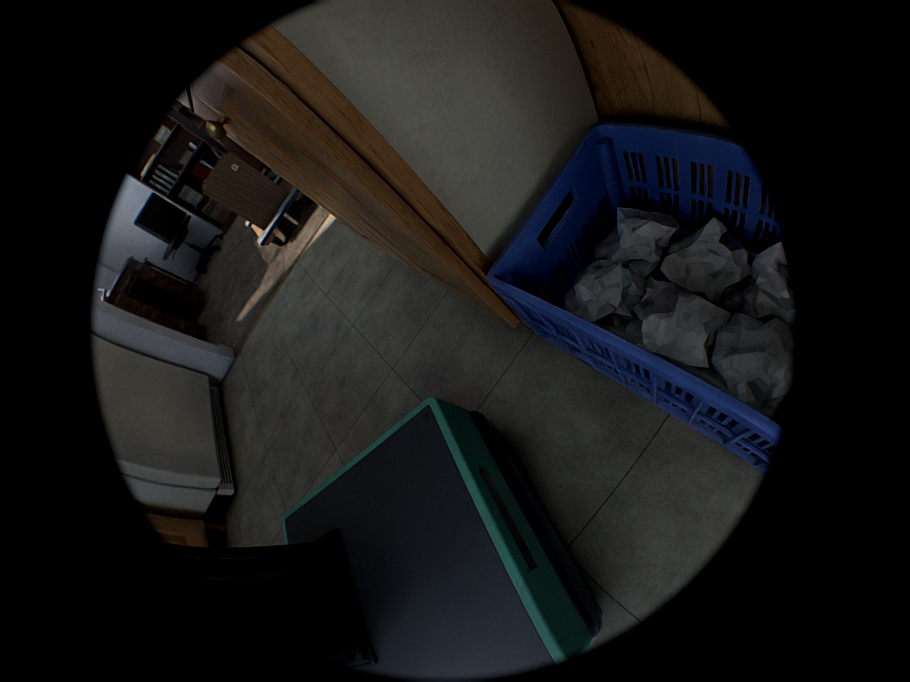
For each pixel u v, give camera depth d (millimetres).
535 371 651
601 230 495
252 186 1667
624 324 389
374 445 507
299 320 1366
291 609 340
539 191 425
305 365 1192
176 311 2534
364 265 1219
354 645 357
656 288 359
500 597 313
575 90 378
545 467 567
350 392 973
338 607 389
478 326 782
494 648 290
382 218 421
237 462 1241
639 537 438
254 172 1641
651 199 428
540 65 328
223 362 1648
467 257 391
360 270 1222
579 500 512
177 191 3097
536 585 318
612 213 493
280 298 1595
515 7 273
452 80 280
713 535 375
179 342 1458
